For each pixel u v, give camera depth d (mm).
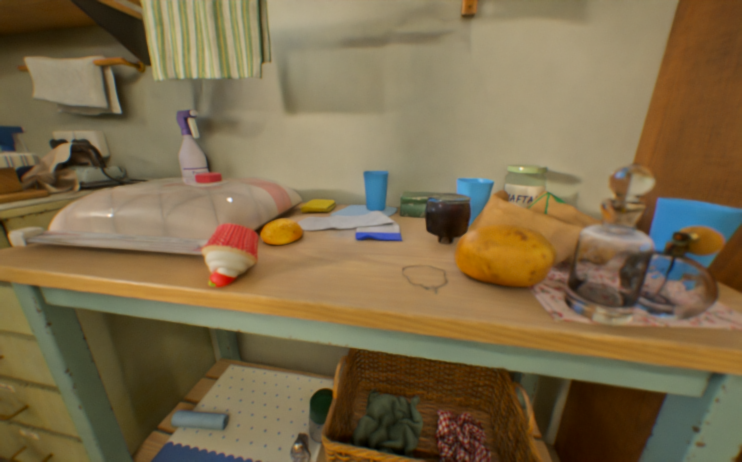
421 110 658
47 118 883
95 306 434
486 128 642
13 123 916
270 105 727
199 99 761
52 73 718
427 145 679
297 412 750
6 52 840
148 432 795
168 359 849
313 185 770
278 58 687
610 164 614
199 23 536
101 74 738
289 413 748
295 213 667
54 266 389
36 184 617
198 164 754
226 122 765
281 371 885
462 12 574
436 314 277
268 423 722
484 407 744
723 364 232
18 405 663
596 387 681
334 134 716
